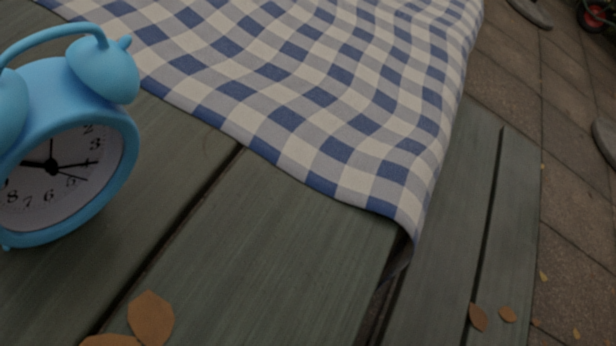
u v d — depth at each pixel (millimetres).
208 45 447
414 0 704
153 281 290
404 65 566
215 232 331
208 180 360
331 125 446
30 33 367
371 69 532
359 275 358
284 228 357
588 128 2592
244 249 332
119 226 303
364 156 435
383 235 391
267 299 316
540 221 1808
